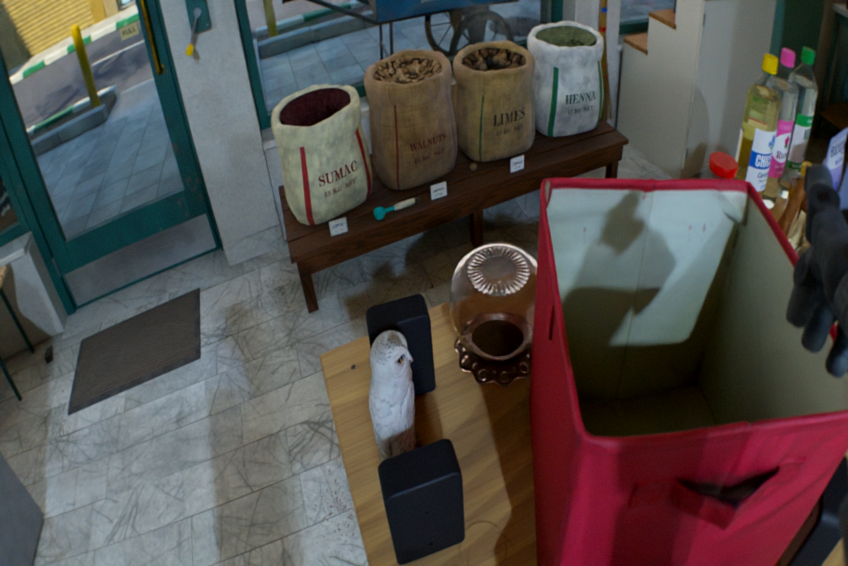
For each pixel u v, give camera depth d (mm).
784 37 2368
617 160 2398
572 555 382
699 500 311
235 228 2364
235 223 2352
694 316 584
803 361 380
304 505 1526
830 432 287
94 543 1426
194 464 1648
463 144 2289
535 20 4755
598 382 644
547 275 437
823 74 2705
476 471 628
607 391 651
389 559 559
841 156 791
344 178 1979
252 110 2140
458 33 3212
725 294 555
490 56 2305
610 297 579
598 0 2545
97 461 1665
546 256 458
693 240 529
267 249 2473
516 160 2185
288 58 4696
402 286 2196
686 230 523
